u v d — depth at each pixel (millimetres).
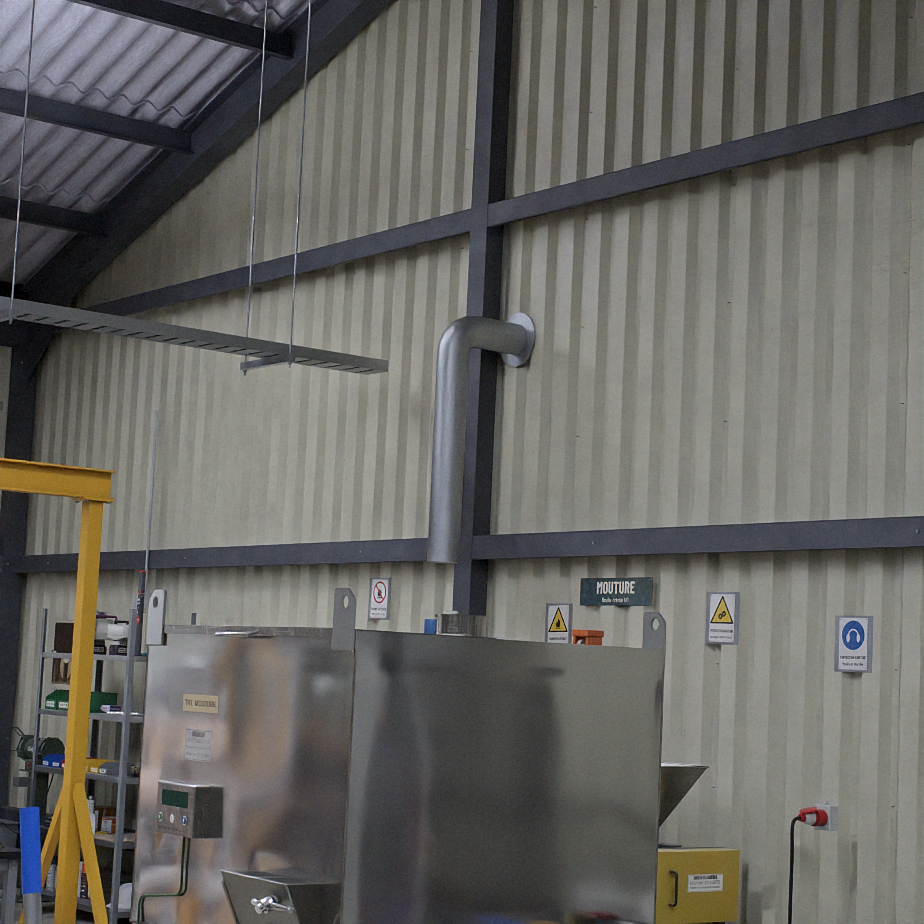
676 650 8833
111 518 13219
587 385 9482
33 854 3110
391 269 10946
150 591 12447
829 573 8145
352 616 5107
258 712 5437
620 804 5632
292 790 5258
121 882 12365
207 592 12172
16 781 12867
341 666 5140
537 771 5448
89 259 13457
